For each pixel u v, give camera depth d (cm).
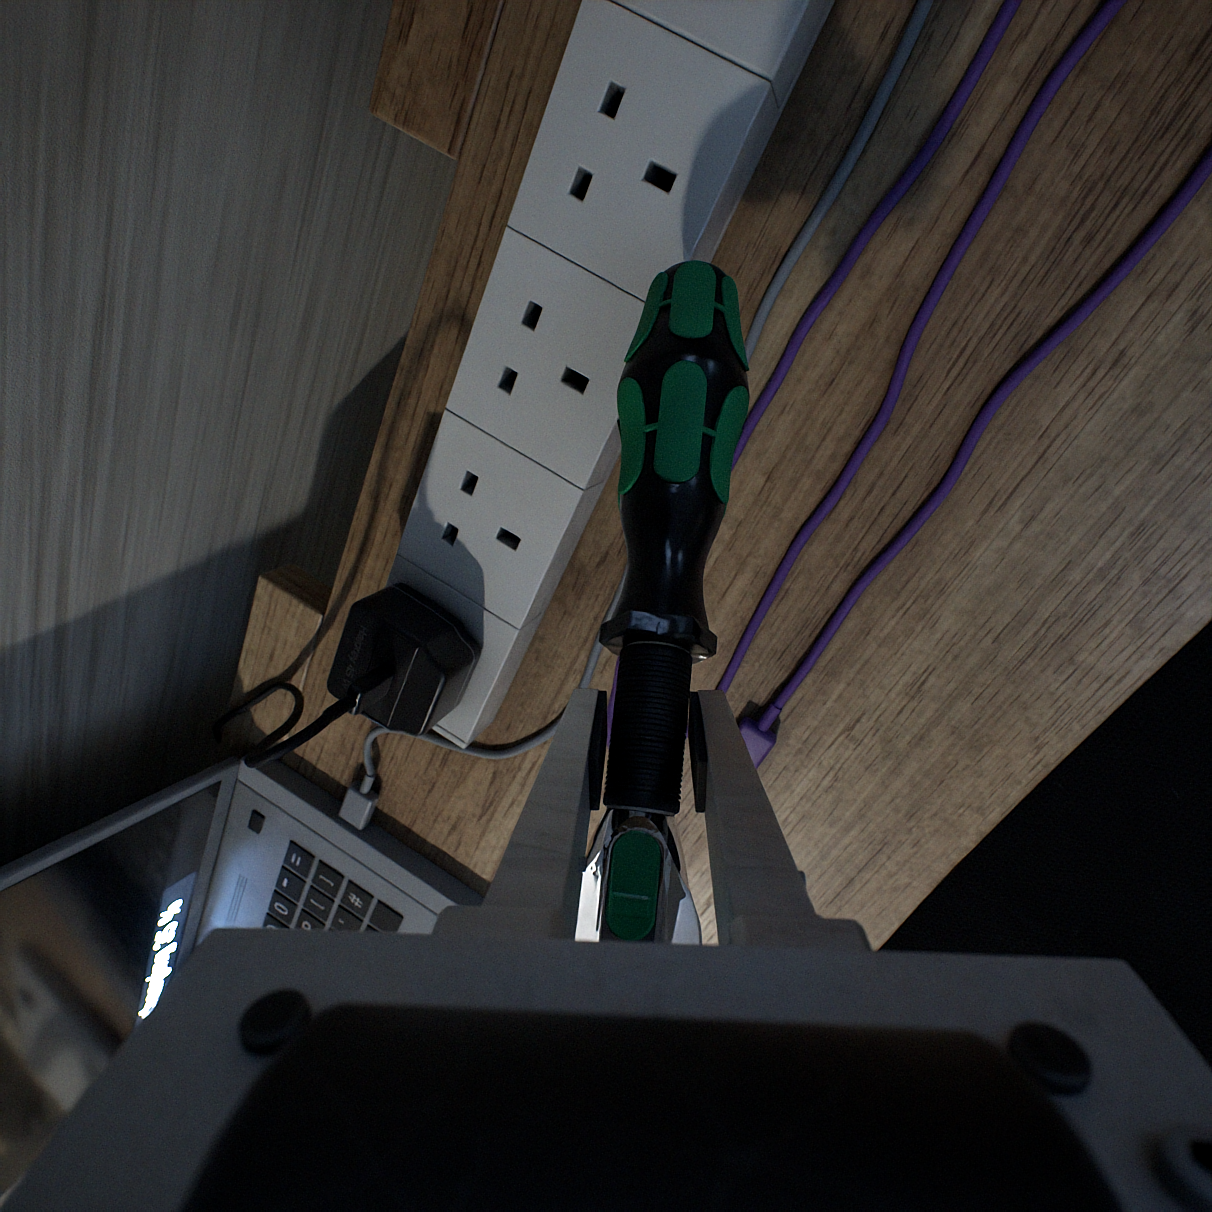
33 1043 37.0
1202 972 26.7
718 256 23.5
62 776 35.2
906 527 24.4
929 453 23.6
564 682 31.4
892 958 7.1
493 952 7.3
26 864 29.2
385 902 38.6
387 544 31.9
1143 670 23.8
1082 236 20.3
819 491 25.1
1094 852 26.4
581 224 21.9
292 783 38.4
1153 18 18.3
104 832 32.0
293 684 36.9
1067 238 20.4
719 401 16.9
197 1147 5.6
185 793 35.5
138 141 22.4
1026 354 21.7
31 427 24.3
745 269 23.4
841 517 25.2
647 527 16.5
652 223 21.2
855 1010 6.5
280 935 7.6
